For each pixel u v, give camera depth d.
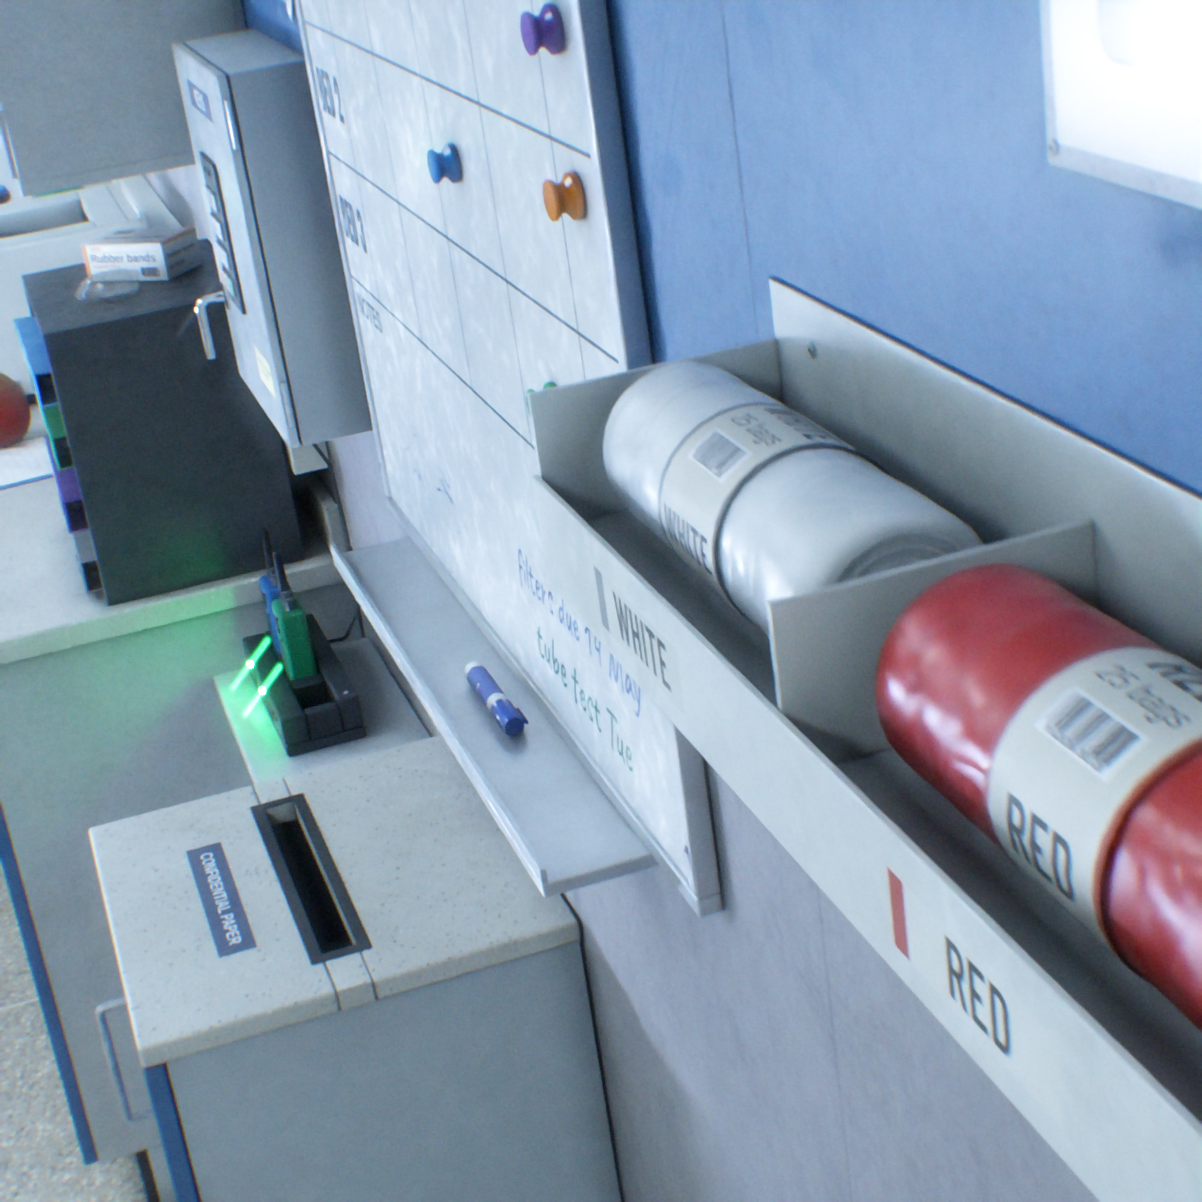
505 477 1.684
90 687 2.727
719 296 1.141
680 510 0.914
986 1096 1.047
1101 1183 0.589
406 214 1.808
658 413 0.971
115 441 2.647
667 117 1.151
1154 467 0.745
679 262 1.191
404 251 1.855
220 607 2.735
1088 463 0.782
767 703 0.780
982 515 0.880
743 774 0.823
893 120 0.880
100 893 2.825
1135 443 0.754
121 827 2.181
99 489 2.661
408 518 2.171
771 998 1.373
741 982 1.433
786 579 0.815
